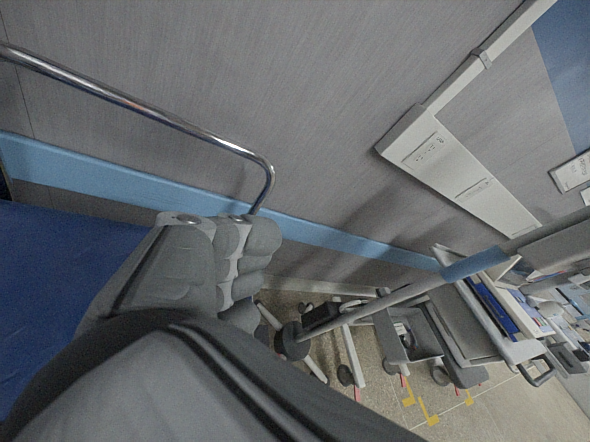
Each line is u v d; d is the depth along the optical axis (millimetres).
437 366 1555
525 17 409
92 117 453
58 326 310
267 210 752
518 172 831
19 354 277
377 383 1279
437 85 513
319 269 1278
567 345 1005
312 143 586
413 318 1268
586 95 601
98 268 380
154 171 579
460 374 1440
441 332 1608
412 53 451
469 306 752
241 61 417
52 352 293
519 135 680
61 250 367
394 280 1676
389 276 1580
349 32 407
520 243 438
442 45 448
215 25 371
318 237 939
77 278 355
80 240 391
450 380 1467
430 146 586
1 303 295
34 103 418
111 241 418
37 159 482
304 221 837
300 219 829
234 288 97
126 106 324
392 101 527
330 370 1166
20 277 320
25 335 289
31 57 269
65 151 485
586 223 359
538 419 2002
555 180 897
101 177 542
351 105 519
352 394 1149
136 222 723
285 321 1202
